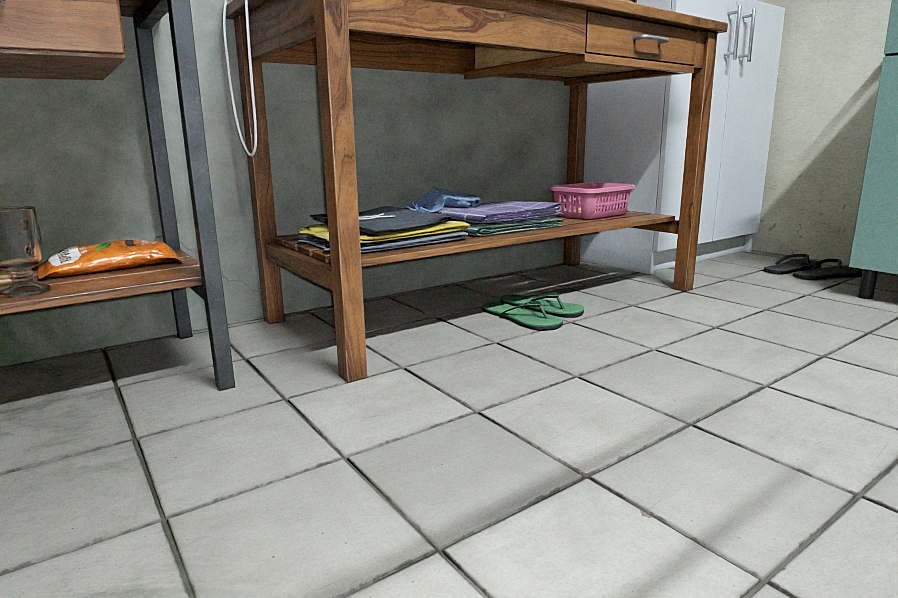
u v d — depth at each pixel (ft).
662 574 2.010
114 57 2.889
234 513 2.375
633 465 2.693
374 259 3.805
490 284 6.097
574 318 4.912
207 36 4.301
